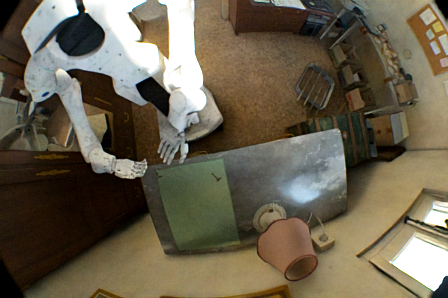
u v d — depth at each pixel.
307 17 1.165
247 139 1.477
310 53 1.520
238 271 0.456
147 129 1.480
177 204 0.603
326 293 0.224
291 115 1.487
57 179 0.428
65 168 0.499
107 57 0.241
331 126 0.991
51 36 0.074
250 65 1.507
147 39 1.527
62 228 0.358
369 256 0.277
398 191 0.479
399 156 0.930
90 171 0.708
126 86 0.417
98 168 0.455
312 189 0.606
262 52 1.515
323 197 0.605
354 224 0.483
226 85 1.498
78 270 0.311
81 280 0.256
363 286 0.167
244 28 1.396
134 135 1.409
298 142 0.614
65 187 0.471
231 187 0.607
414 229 0.195
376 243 0.309
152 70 0.404
